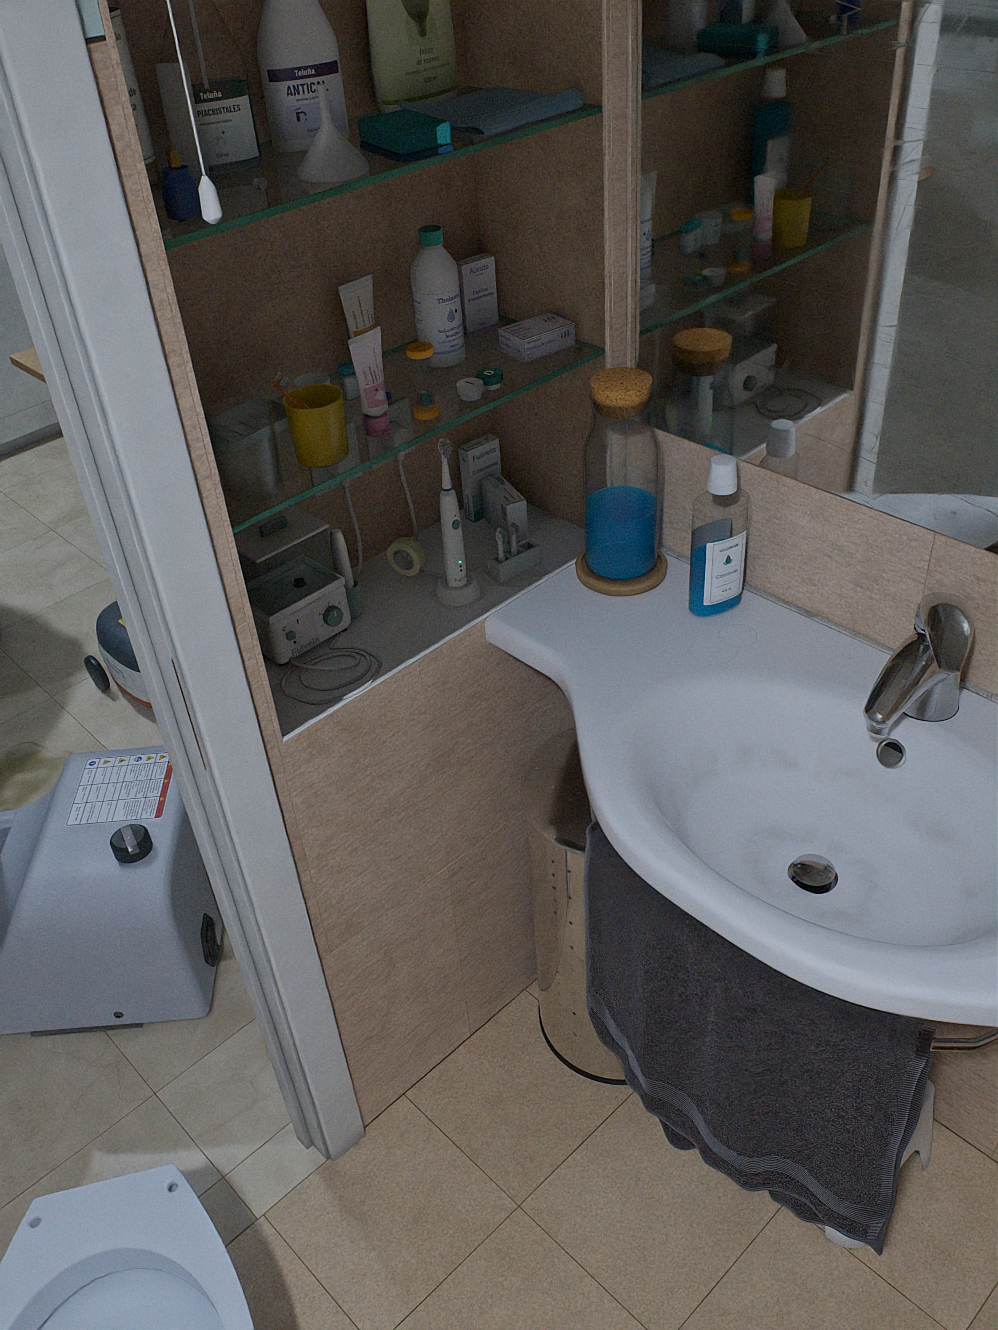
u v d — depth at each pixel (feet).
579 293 4.966
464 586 5.234
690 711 4.696
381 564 5.574
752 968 3.960
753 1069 4.150
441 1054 6.551
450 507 4.993
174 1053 6.738
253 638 4.246
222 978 7.151
